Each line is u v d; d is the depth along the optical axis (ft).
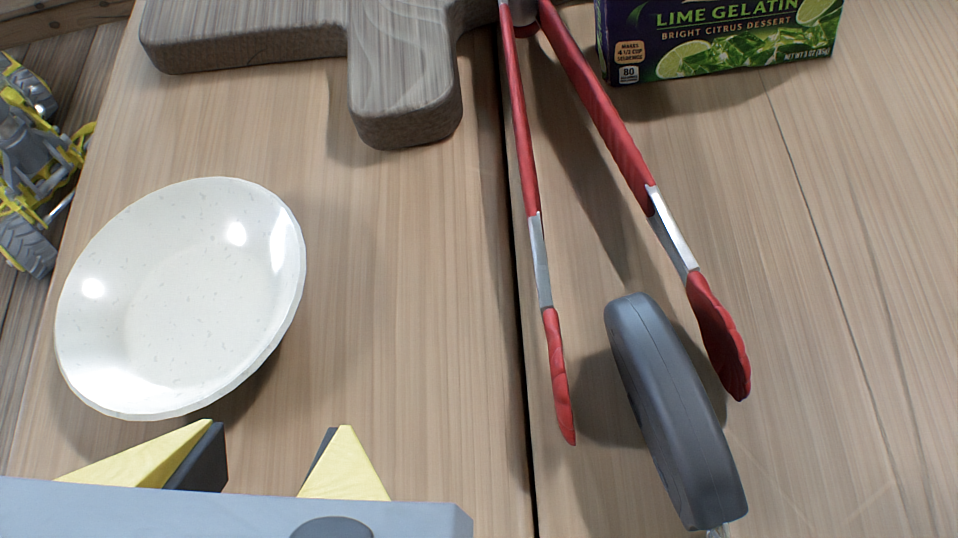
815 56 0.956
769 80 0.956
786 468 0.709
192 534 0.190
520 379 0.809
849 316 0.778
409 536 0.194
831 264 0.811
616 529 0.704
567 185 0.914
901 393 0.727
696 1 0.874
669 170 0.905
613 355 0.764
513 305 0.852
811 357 0.761
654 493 0.716
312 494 0.324
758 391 0.752
